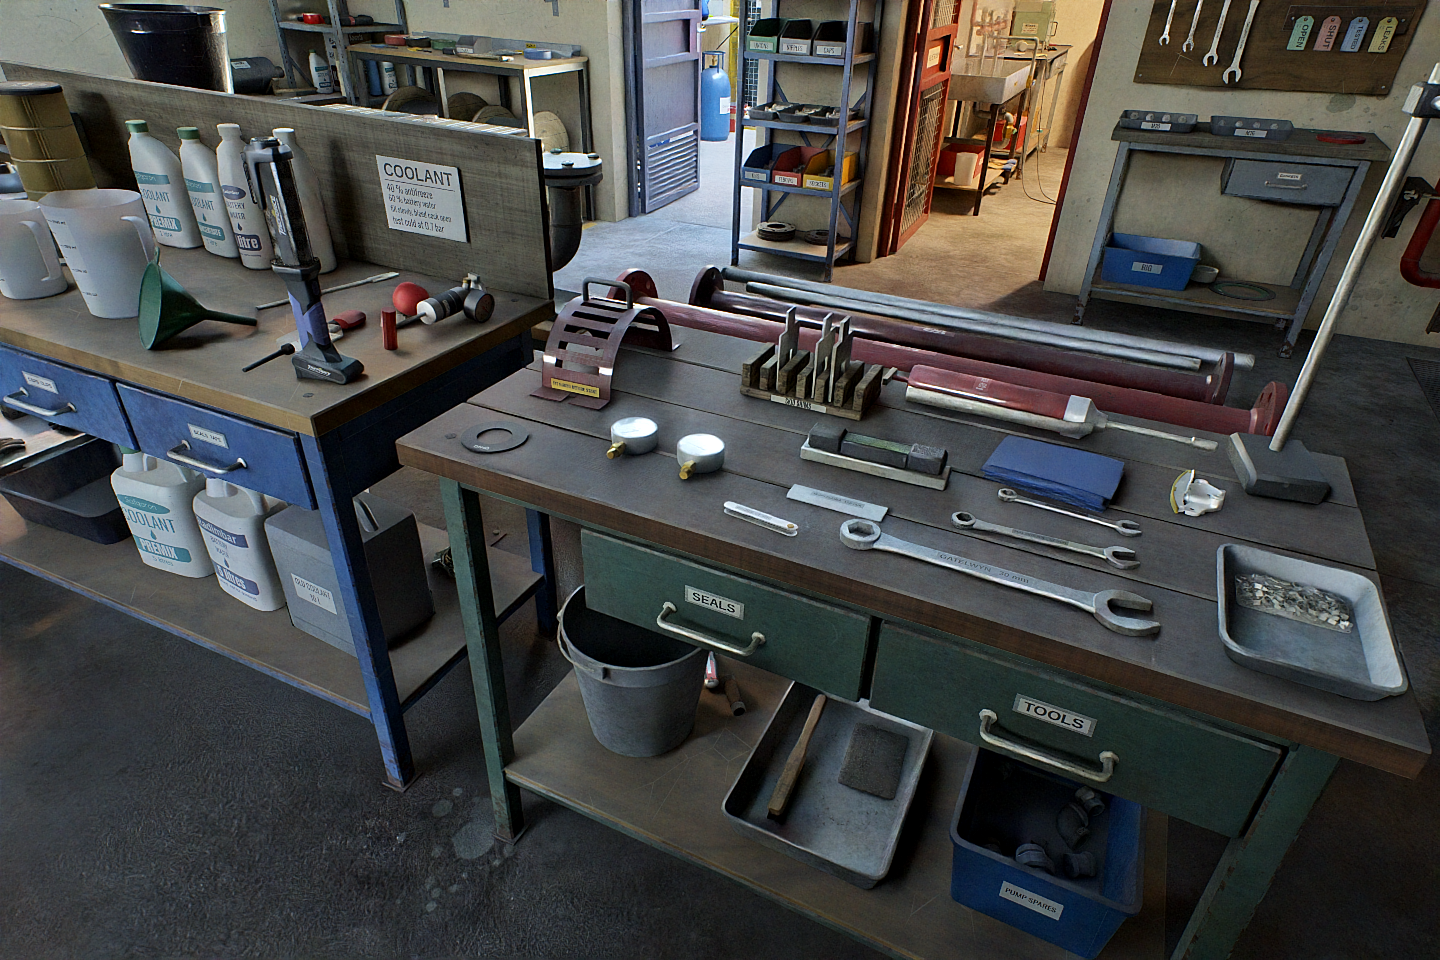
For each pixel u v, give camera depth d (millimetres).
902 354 1597
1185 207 4125
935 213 5935
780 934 1499
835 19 4402
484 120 5093
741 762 1561
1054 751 978
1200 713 881
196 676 1987
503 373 1744
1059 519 1073
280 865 1588
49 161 1912
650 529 1059
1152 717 903
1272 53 3723
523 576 2009
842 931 1319
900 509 1082
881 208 4831
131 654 2044
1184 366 1836
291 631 1828
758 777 1524
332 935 1480
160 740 1828
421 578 1810
